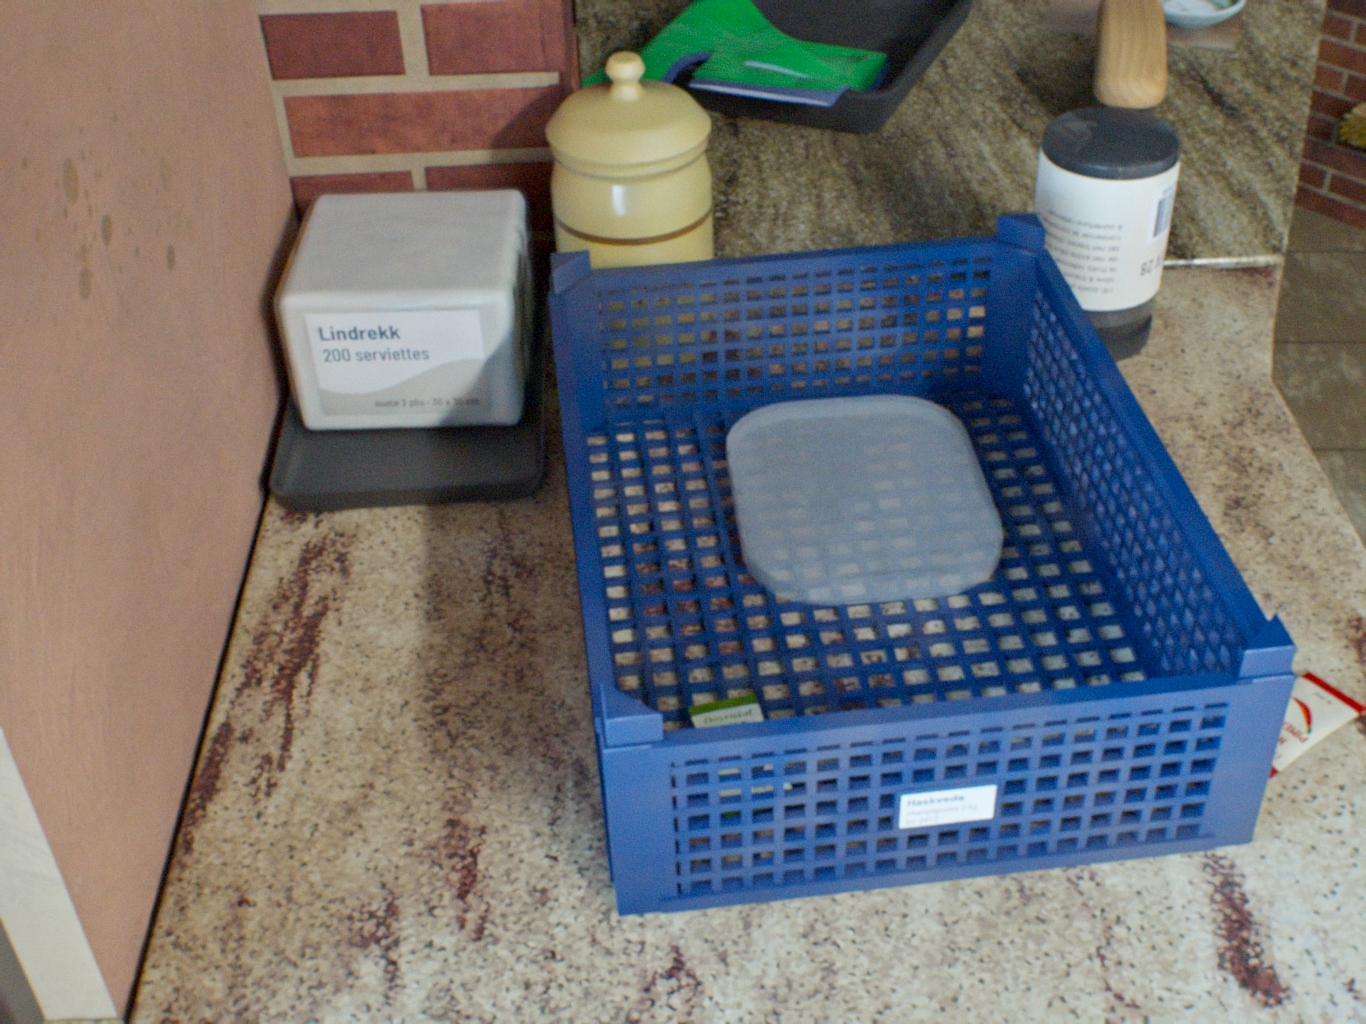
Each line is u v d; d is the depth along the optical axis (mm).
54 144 712
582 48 1565
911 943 757
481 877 794
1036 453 1040
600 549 976
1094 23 1574
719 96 1428
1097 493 954
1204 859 790
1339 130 2997
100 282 762
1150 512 872
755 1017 729
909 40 1553
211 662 915
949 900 775
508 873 795
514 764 851
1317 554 962
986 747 738
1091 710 722
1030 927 762
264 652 922
